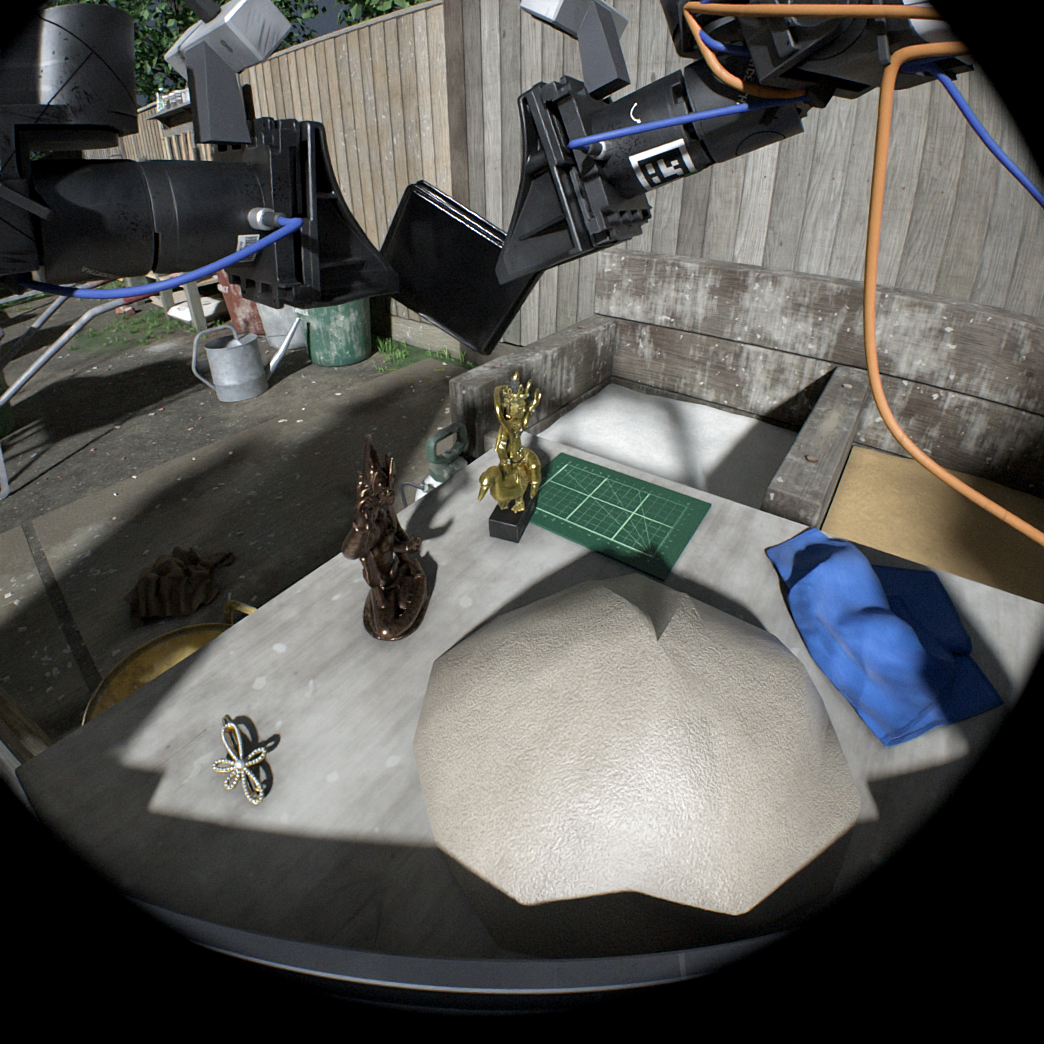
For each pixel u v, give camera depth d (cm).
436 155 238.8
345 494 170.7
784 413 158.1
